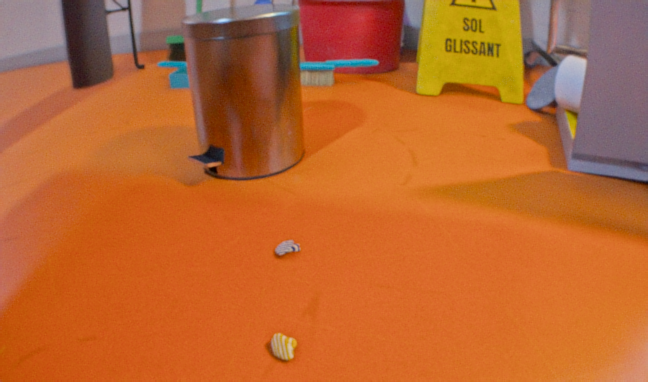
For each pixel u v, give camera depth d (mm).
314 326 447
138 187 716
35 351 382
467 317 446
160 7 1759
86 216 636
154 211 648
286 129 716
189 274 520
